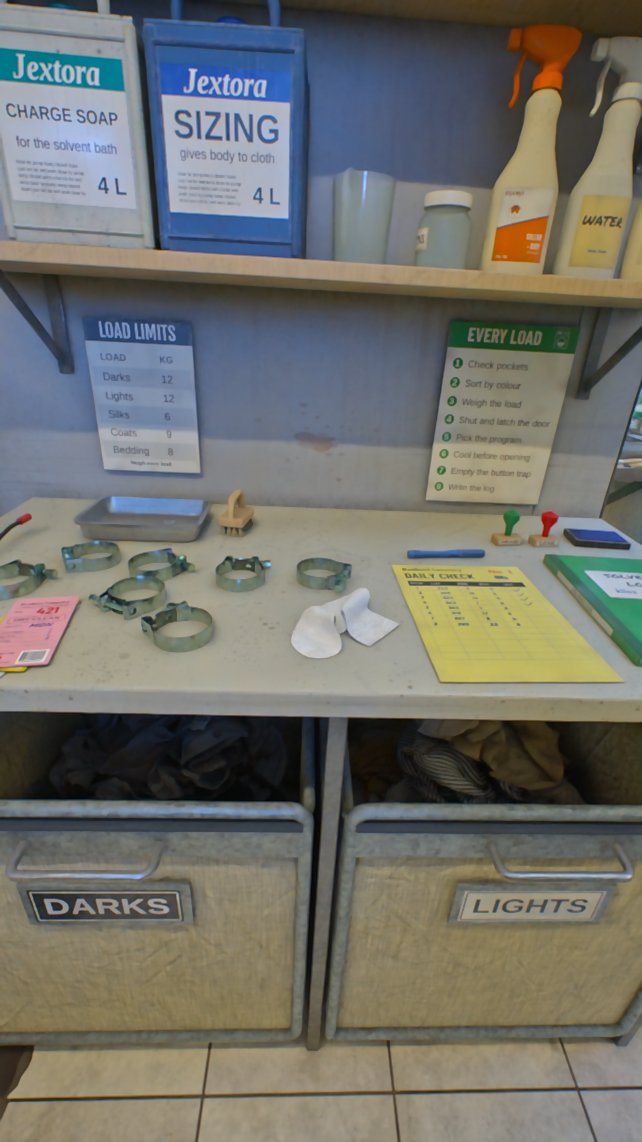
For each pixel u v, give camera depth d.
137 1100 0.842
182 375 0.919
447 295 0.831
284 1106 0.844
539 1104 0.862
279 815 0.605
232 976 0.781
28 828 0.593
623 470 1.289
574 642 0.621
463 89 0.761
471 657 0.580
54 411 0.951
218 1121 0.824
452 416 0.966
